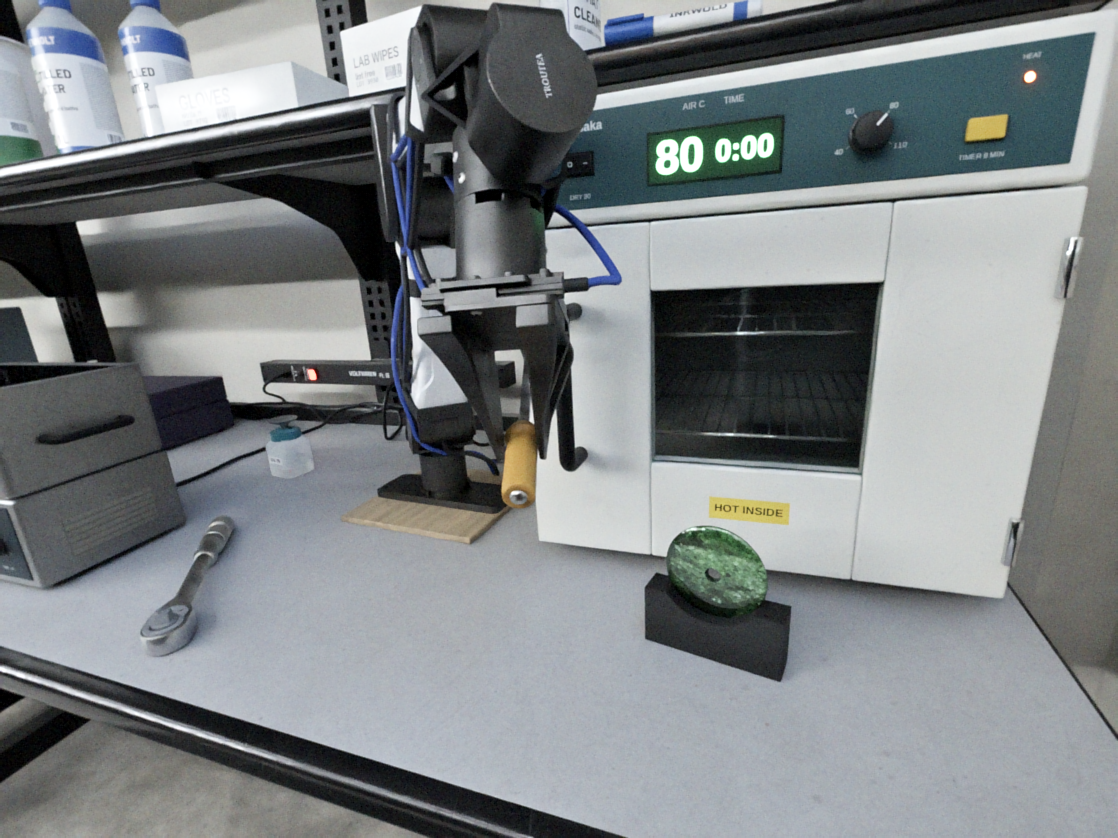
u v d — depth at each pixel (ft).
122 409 2.204
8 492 1.887
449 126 1.175
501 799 1.136
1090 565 3.156
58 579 2.023
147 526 2.317
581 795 1.132
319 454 3.381
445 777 1.191
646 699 1.366
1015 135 1.240
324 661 1.571
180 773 4.302
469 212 1.091
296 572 2.051
